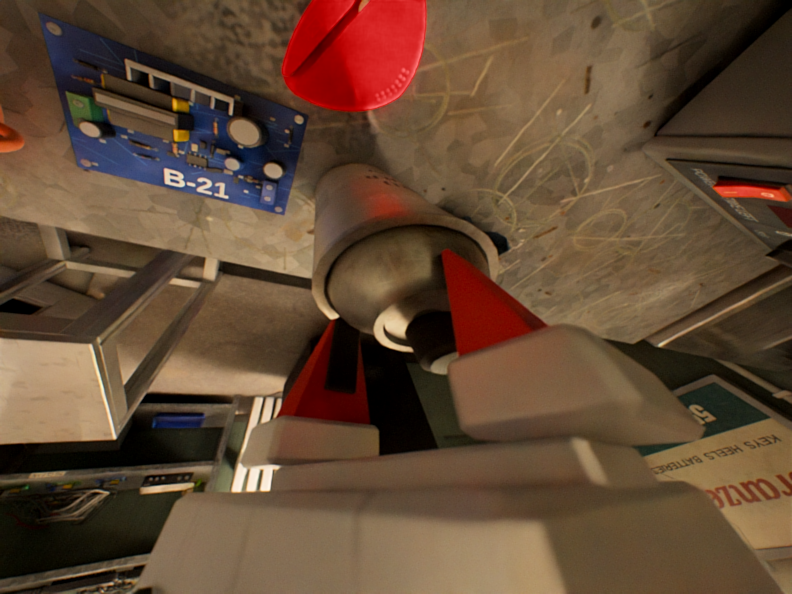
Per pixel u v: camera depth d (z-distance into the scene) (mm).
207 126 162
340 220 90
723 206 247
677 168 210
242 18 138
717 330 717
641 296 407
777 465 784
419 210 80
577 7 157
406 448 1123
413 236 75
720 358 639
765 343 653
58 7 126
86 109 141
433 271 71
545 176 233
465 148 204
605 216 278
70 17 128
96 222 197
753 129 158
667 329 510
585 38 169
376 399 1290
